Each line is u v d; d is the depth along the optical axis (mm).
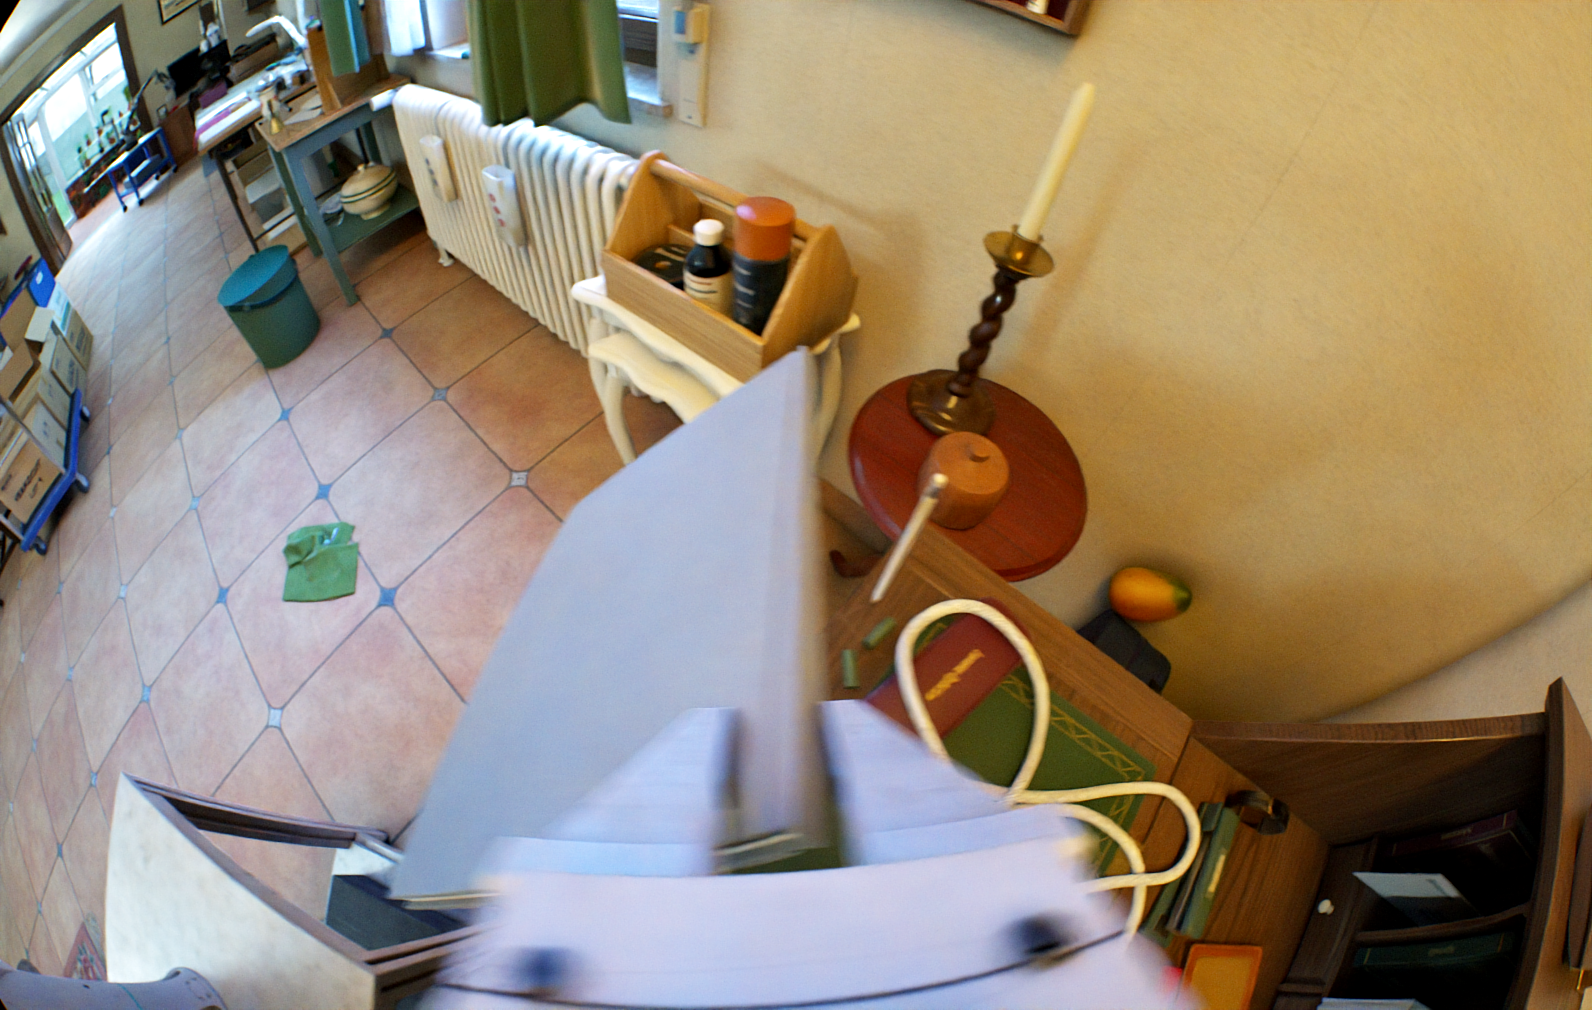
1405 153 282
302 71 1171
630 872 63
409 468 1289
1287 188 400
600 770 145
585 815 79
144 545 965
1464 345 339
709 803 85
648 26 820
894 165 682
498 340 1553
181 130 2133
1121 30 396
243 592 1014
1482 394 346
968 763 429
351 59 856
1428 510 466
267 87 963
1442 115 226
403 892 152
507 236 1070
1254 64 336
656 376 804
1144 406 695
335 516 1181
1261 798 389
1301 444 563
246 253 1696
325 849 790
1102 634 847
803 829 101
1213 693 941
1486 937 152
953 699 415
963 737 440
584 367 1538
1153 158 478
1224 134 409
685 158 886
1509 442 338
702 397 795
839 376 921
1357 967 270
